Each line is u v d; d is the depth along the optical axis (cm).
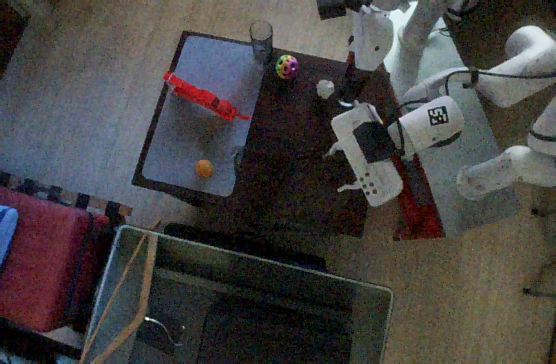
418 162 115.1
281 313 87.7
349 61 157.2
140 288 86.9
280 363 71.2
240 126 98.2
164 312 86.7
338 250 155.8
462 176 110.0
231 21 180.6
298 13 181.7
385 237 157.0
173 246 91.6
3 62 176.7
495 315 149.3
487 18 182.6
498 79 59.7
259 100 100.2
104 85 172.9
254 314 79.3
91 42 178.4
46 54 177.2
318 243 156.4
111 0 184.3
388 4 52.0
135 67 174.9
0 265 80.0
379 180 62.3
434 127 57.8
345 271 153.8
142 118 169.0
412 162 131.5
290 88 101.0
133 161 164.3
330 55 176.4
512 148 84.4
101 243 103.3
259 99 100.2
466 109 116.9
